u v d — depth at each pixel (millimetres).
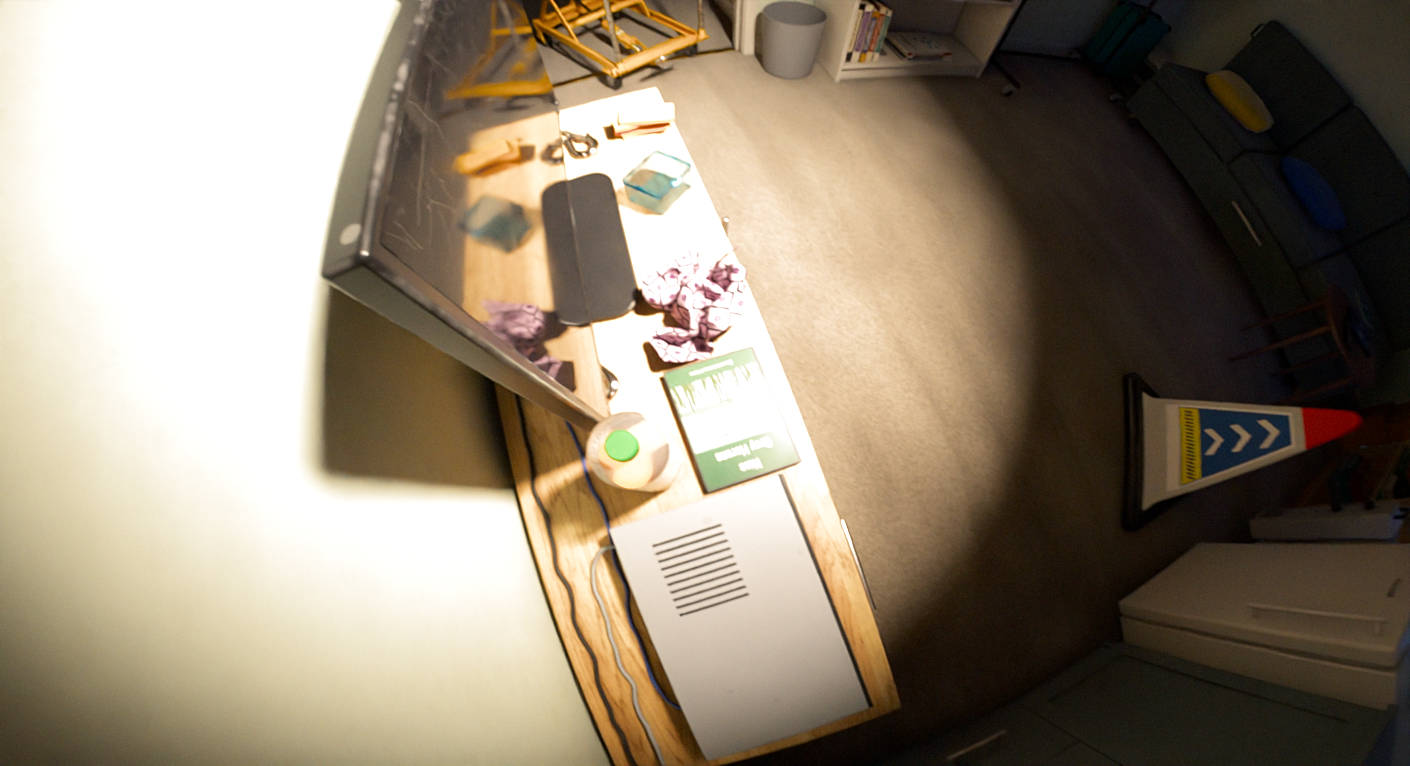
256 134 227
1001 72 1464
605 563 569
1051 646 1006
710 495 591
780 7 1311
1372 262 808
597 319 641
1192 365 1214
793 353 1218
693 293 590
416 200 167
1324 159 863
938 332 1234
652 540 527
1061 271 1295
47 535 69
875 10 1186
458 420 522
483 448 568
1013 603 1044
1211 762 395
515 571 531
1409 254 613
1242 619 584
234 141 204
